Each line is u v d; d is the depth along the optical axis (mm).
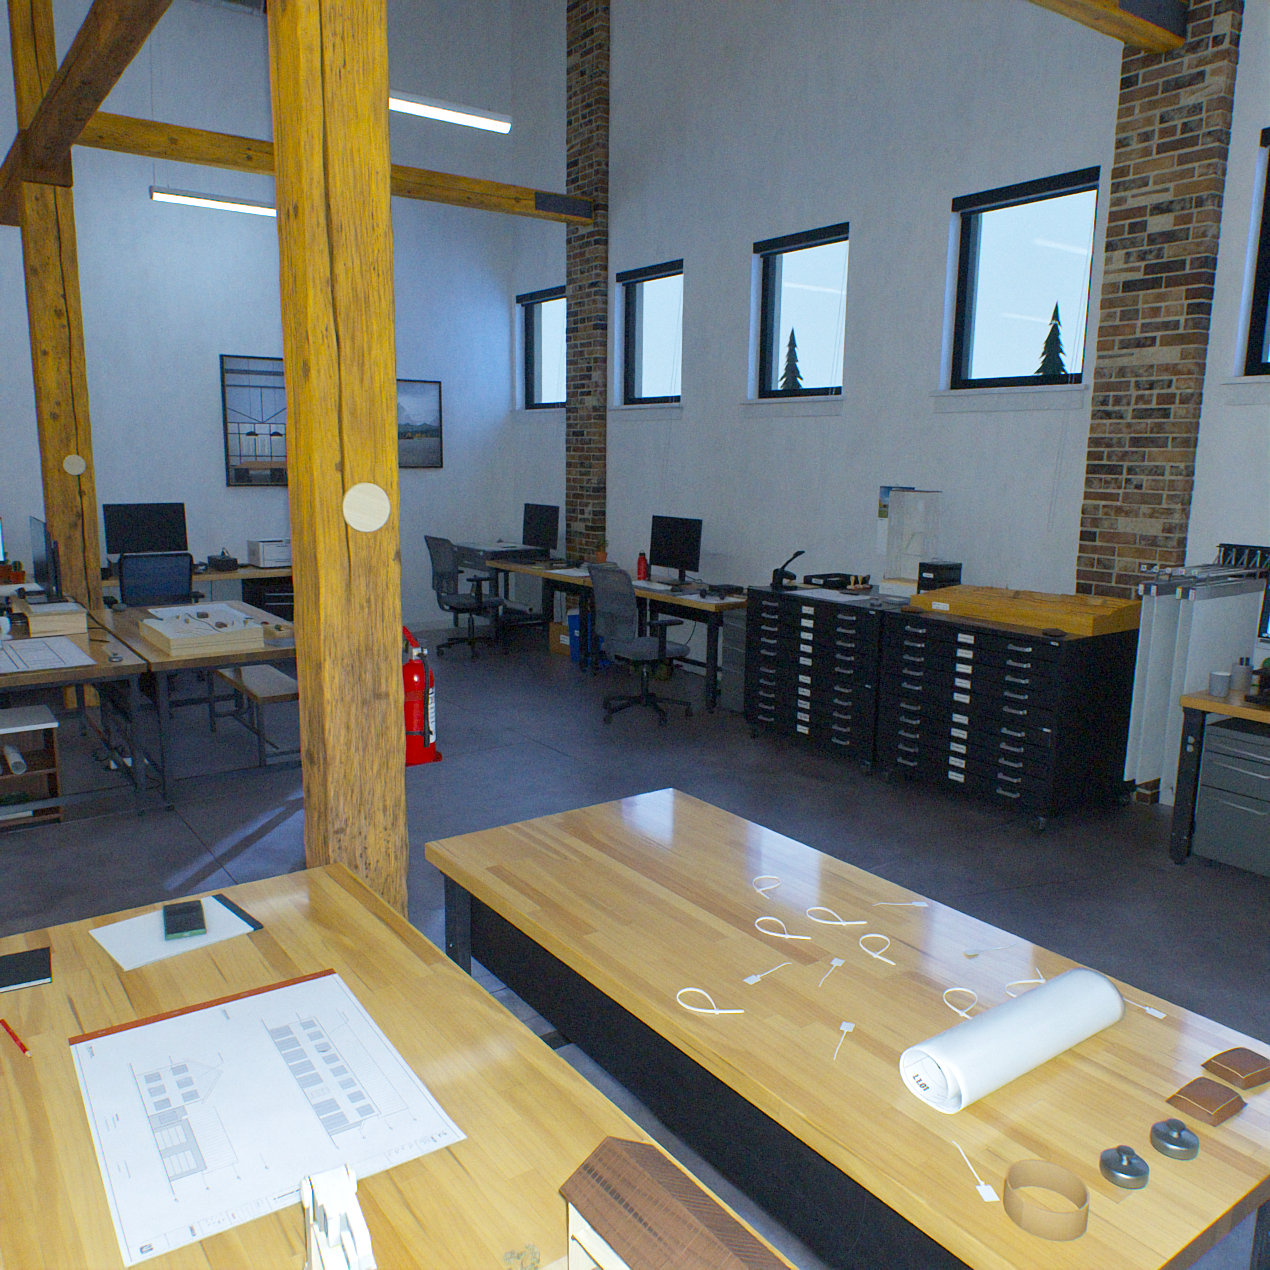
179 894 4131
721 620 7768
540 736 6463
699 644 8313
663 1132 2725
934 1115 1602
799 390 7307
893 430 6546
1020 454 5840
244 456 8885
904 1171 1476
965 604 5328
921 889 4263
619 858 2594
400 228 9422
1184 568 4788
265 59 8555
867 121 6489
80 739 6276
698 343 7986
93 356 8152
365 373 2744
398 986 1965
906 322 6389
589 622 8488
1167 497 5103
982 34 5791
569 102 8912
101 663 4821
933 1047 1626
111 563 7961
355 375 2729
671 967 2050
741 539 7794
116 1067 1694
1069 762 4841
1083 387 5455
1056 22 5438
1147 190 5046
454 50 9466
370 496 2736
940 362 6215
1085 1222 1362
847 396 6826
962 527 6196
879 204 6473
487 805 5203
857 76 6520
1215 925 3968
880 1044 1792
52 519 6764
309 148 2577
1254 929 3938
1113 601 5052
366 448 2775
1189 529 5125
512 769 5792
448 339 9850
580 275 9022
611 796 5361
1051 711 4752
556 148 9311
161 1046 1755
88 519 6882
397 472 2839
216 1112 1584
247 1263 1296
